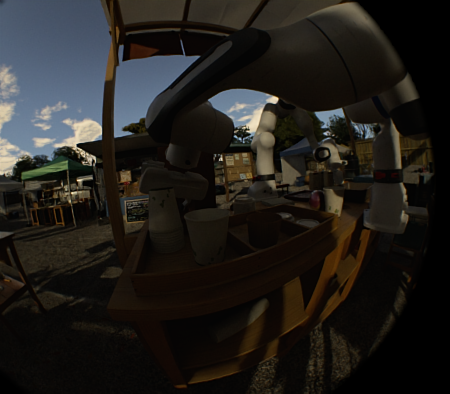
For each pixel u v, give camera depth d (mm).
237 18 487
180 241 304
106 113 546
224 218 212
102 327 646
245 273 179
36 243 2072
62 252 1853
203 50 648
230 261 177
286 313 311
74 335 485
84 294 989
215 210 274
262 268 183
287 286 454
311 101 88
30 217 5042
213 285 175
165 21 540
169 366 183
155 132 227
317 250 174
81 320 653
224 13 455
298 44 53
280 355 260
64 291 969
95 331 585
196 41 641
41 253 1682
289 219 329
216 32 660
